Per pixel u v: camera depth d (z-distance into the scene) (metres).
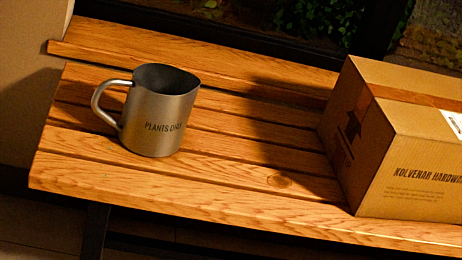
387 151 1.085
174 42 1.484
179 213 1.077
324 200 1.193
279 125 1.367
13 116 1.443
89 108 1.216
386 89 1.195
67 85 1.260
